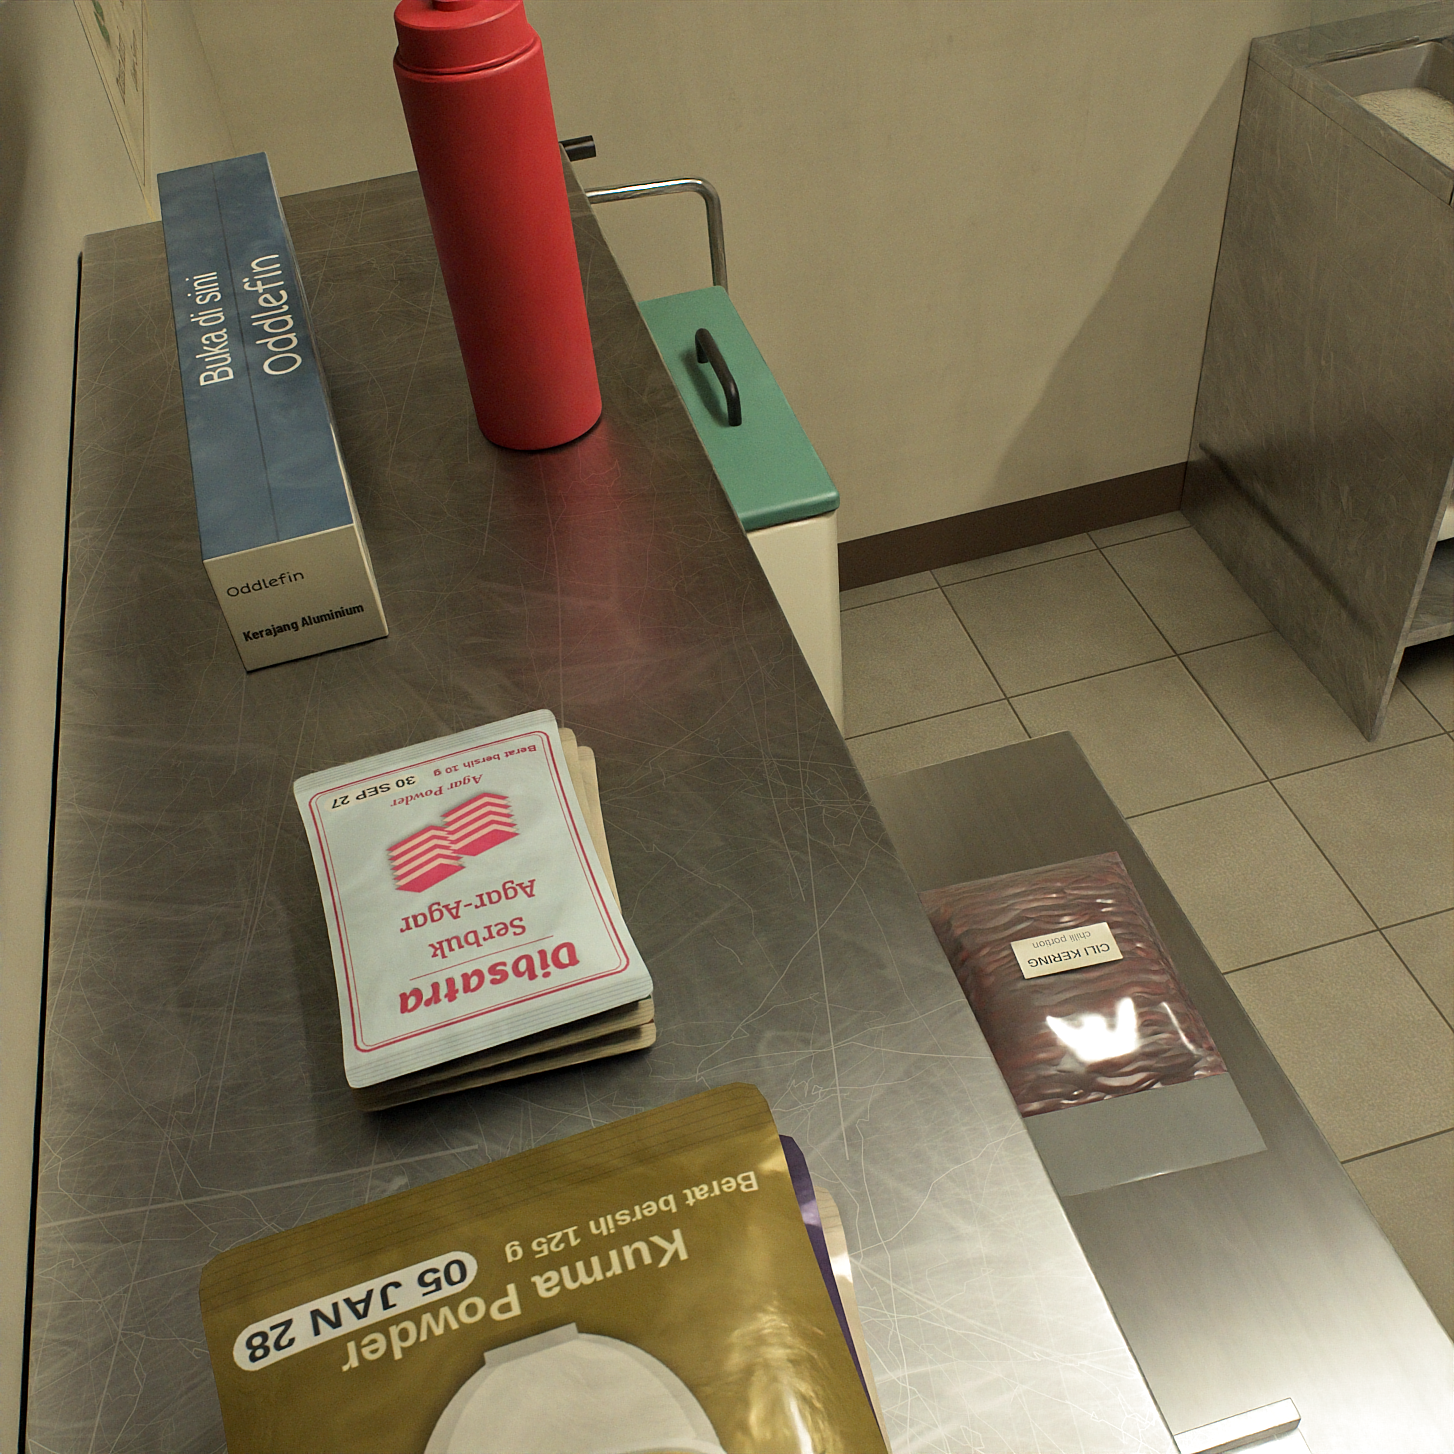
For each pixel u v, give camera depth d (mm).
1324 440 2357
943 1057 428
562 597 581
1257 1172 1007
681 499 618
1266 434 2516
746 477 1214
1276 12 2273
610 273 750
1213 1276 961
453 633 571
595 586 584
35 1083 454
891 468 2643
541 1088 432
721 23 2072
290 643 562
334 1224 346
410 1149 421
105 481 659
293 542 535
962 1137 411
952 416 2605
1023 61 2220
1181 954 1131
